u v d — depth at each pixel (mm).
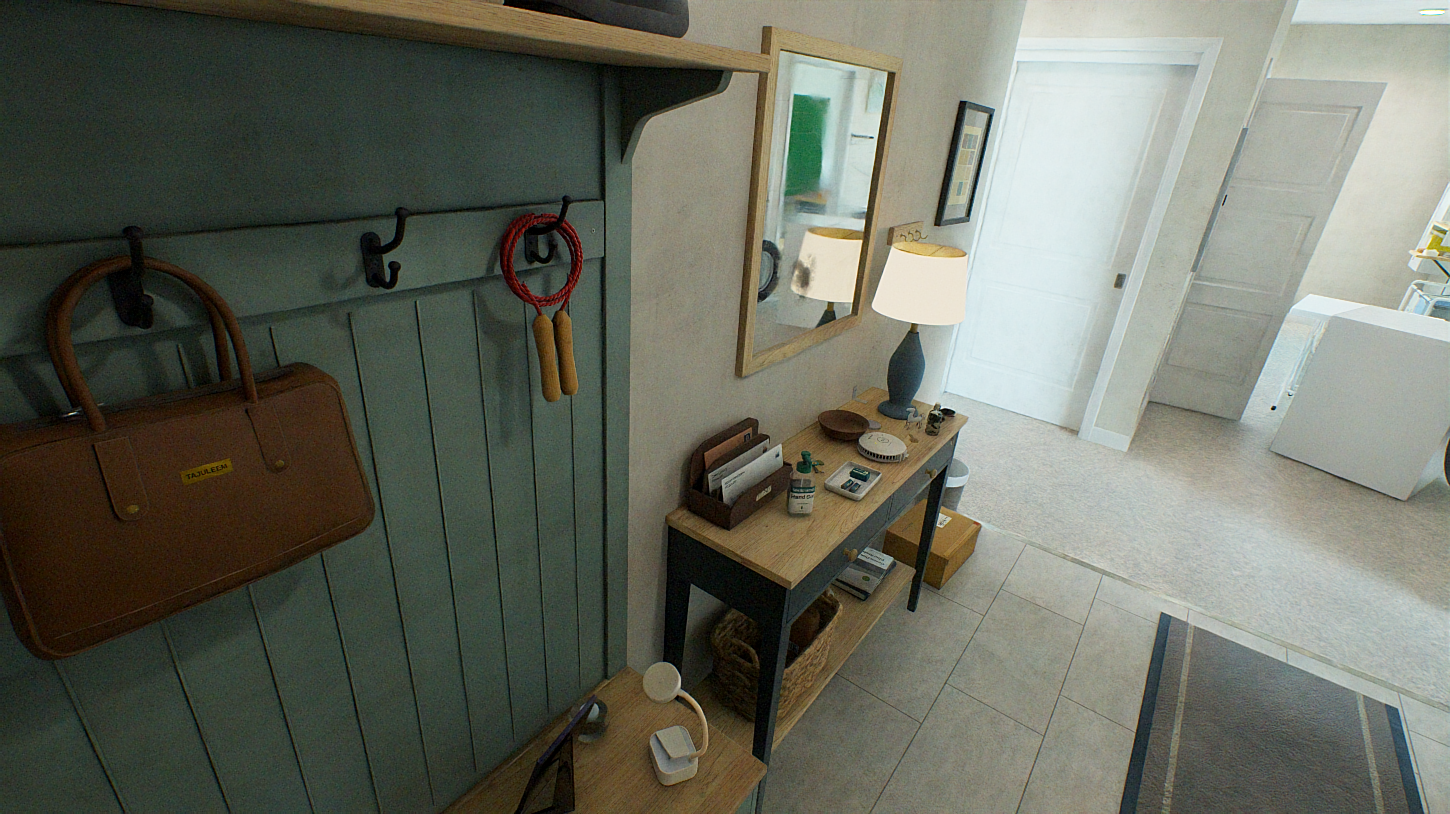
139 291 607
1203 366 4273
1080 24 3339
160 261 584
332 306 767
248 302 682
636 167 1100
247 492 646
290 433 674
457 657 1092
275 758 883
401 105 761
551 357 959
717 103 1213
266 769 877
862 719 1975
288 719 878
